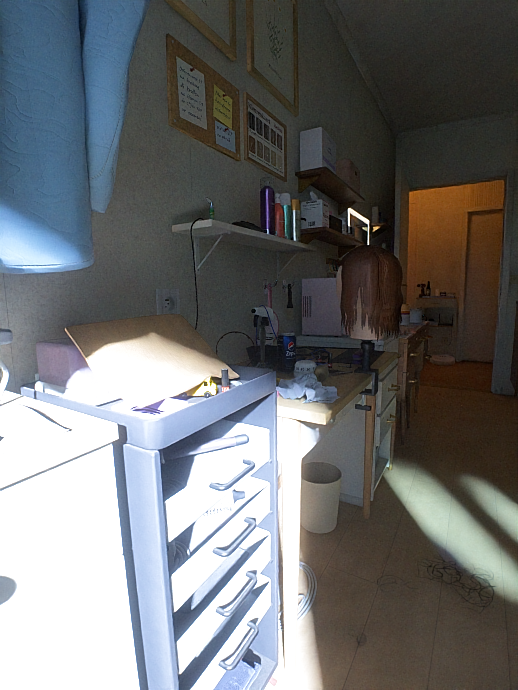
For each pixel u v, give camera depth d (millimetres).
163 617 503
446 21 1960
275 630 836
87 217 437
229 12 1113
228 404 598
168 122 939
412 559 1305
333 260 2005
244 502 816
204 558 584
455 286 4825
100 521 445
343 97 2130
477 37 2084
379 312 987
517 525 1464
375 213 2664
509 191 3104
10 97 362
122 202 837
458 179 3301
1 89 355
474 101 2855
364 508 1558
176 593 528
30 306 673
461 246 4722
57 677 398
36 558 375
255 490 802
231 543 653
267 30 1321
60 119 398
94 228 779
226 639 729
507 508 1586
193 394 663
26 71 370
